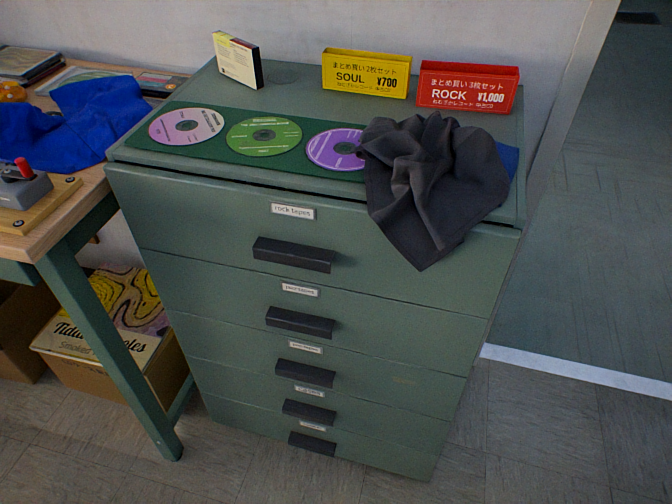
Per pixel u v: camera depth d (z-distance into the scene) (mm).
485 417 1320
